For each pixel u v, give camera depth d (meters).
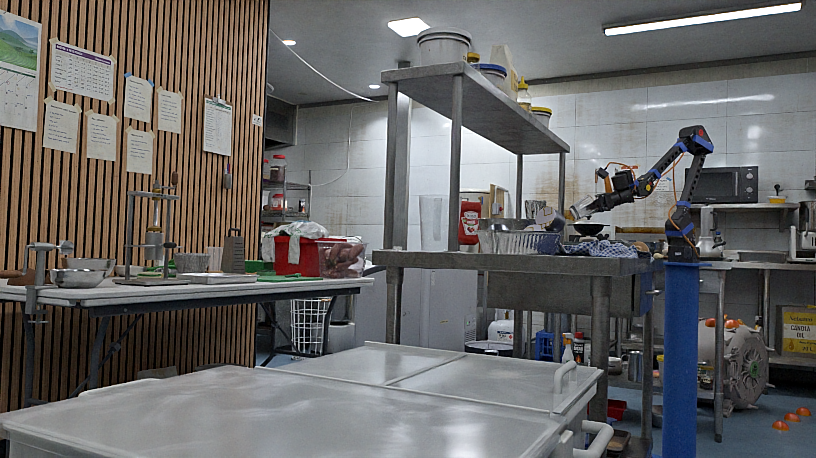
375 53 4.942
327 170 6.584
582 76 5.352
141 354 3.001
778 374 4.570
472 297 4.820
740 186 4.432
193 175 3.274
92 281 1.983
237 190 3.583
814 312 4.141
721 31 4.227
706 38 4.369
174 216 3.172
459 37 1.549
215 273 2.659
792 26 4.097
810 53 4.566
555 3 3.850
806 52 4.578
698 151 2.507
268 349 5.229
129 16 2.904
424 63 1.569
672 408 2.388
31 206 2.502
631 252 1.637
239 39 3.575
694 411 2.376
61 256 2.618
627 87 5.174
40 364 2.555
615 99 5.212
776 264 4.054
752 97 4.731
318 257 3.307
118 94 2.856
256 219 3.730
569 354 3.379
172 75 3.138
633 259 1.442
